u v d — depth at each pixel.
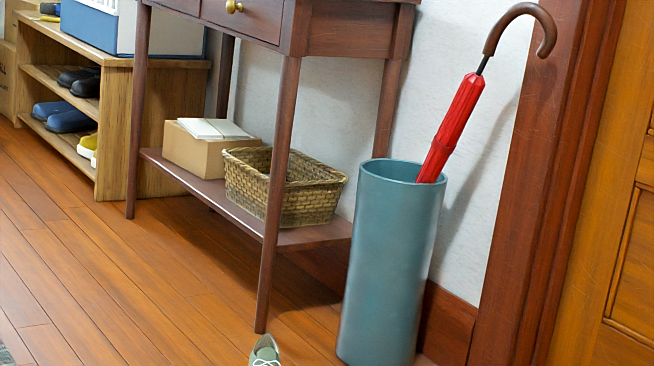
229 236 2.594
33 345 1.825
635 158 1.634
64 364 1.767
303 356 1.930
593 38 1.626
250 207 2.136
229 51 2.631
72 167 3.052
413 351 1.926
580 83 1.645
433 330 1.979
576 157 1.703
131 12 2.602
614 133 1.669
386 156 2.051
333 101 2.289
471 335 1.882
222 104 2.677
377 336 1.867
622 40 1.644
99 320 1.970
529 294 1.761
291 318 2.108
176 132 2.457
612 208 1.682
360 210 1.837
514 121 1.768
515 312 1.768
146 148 2.598
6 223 2.464
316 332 2.053
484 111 1.836
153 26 2.657
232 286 2.246
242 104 2.692
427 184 1.777
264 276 1.963
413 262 1.829
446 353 1.947
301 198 2.063
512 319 1.776
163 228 2.587
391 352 1.879
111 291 2.124
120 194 2.772
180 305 2.098
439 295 1.966
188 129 2.421
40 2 3.519
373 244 1.821
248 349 1.928
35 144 3.267
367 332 1.870
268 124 2.570
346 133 2.249
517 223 1.750
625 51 1.640
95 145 2.945
